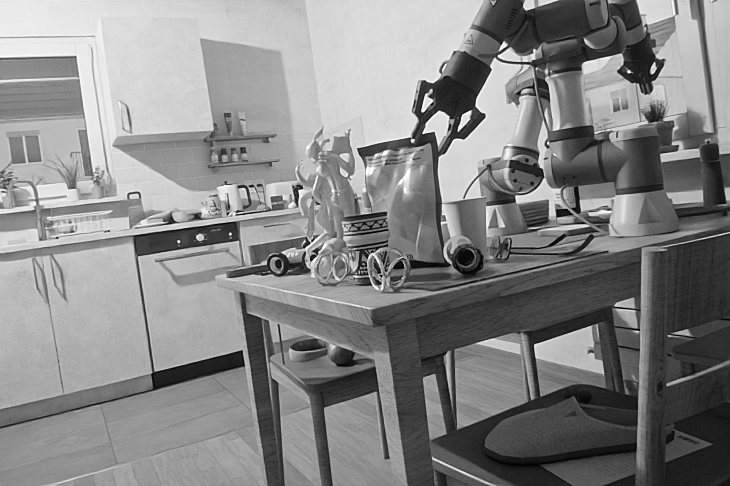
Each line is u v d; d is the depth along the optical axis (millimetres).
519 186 1390
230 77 4063
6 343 2889
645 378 597
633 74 1601
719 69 1799
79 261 3055
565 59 1187
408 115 3332
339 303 825
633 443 855
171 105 3534
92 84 3656
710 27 1804
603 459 849
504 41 1040
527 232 1516
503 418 1052
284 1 4264
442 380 1587
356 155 3950
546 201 1755
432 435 2128
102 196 3574
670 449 846
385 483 1817
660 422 598
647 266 579
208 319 3363
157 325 3234
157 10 3849
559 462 860
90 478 2145
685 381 617
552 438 858
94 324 3081
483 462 895
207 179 3966
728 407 1886
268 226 3497
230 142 4046
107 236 3102
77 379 3035
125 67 3419
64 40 3603
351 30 3786
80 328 3049
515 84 1502
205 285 3359
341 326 944
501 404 2336
